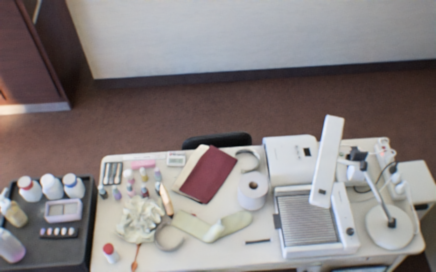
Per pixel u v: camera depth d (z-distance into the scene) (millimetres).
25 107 2855
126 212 1612
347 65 3006
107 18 2536
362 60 2982
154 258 1523
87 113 2889
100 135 2780
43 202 1643
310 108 2892
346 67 3022
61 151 2710
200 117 2858
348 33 2769
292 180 1619
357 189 1676
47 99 2785
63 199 1649
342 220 1509
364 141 1810
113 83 2982
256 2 2520
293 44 2813
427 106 2891
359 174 1594
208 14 2566
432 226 2199
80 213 1593
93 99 2962
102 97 2972
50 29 2561
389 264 1761
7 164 2657
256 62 2923
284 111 2880
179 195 1669
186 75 2970
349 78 3050
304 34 2749
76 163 2656
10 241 1421
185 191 1664
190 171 1720
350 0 2558
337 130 1406
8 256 1457
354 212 1618
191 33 2675
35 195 1614
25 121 2855
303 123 2818
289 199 1589
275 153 1654
